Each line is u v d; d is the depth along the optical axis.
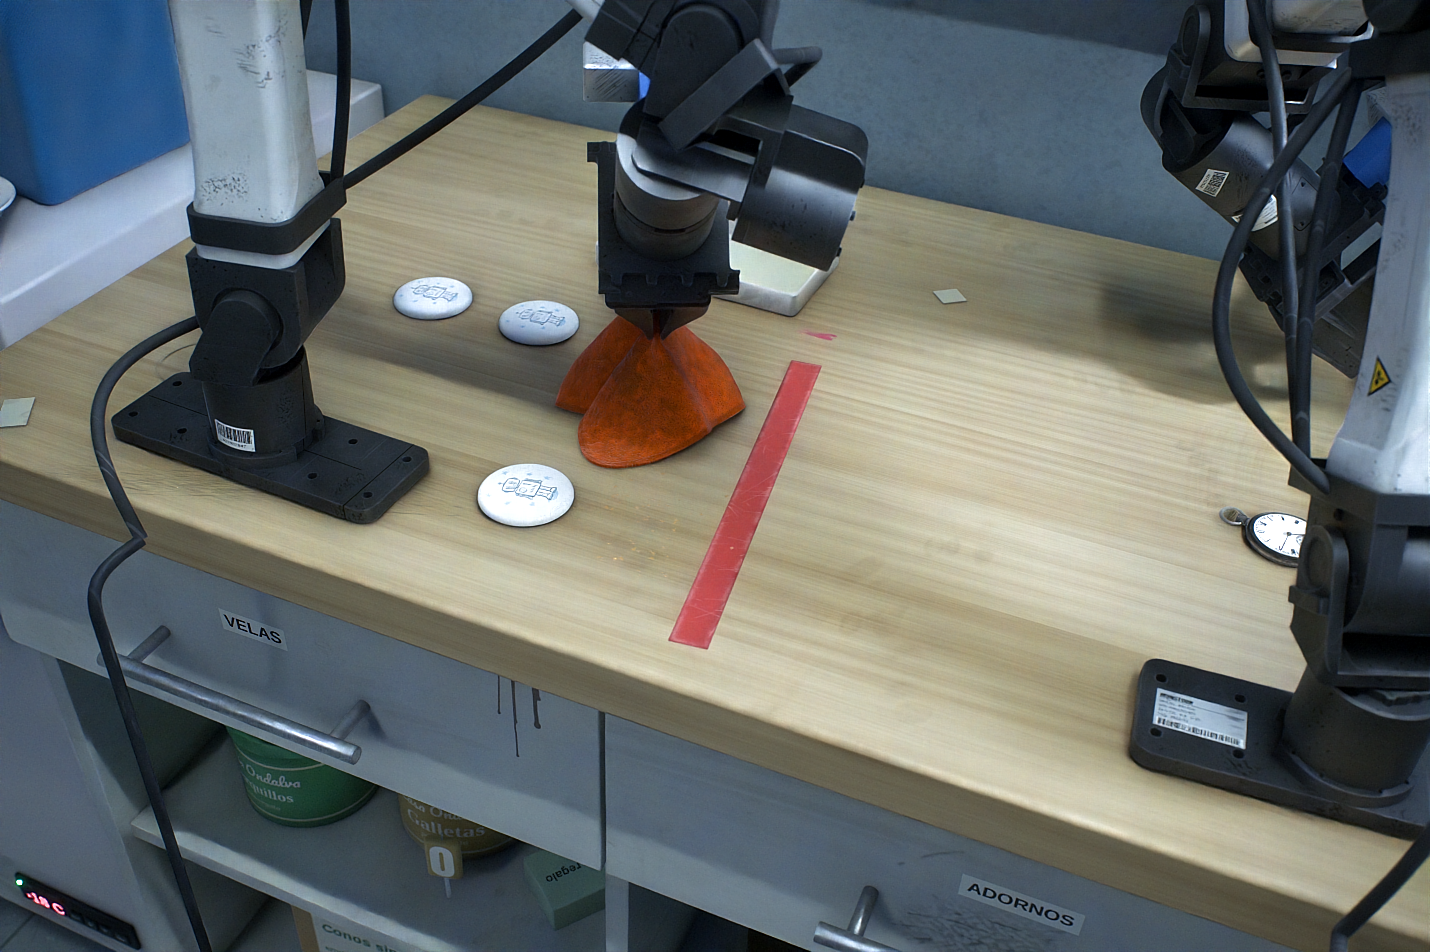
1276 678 0.707
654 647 0.706
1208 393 0.932
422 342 0.940
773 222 0.652
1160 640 0.727
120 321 0.946
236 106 0.665
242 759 1.130
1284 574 0.777
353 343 0.935
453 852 1.067
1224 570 0.778
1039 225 1.136
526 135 1.241
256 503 0.788
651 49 0.605
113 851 1.173
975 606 0.743
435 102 1.297
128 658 0.864
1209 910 0.623
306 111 0.695
